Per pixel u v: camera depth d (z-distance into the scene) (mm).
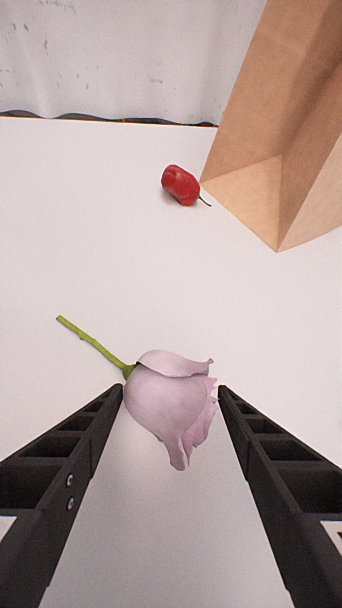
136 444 141
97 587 108
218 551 120
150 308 198
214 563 117
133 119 2254
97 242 234
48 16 306
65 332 176
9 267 202
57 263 212
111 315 189
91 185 288
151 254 234
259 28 182
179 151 373
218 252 249
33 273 202
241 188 282
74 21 312
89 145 345
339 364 191
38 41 312
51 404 147
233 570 117
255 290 225
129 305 197
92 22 310
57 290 196
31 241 223
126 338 179
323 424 163
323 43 184
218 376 172
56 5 300
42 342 169
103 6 298
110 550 115
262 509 70
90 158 324
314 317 216
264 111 226
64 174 294
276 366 183
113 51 337
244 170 277
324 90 199
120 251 231
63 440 82
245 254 253
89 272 211
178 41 347
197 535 122
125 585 109
